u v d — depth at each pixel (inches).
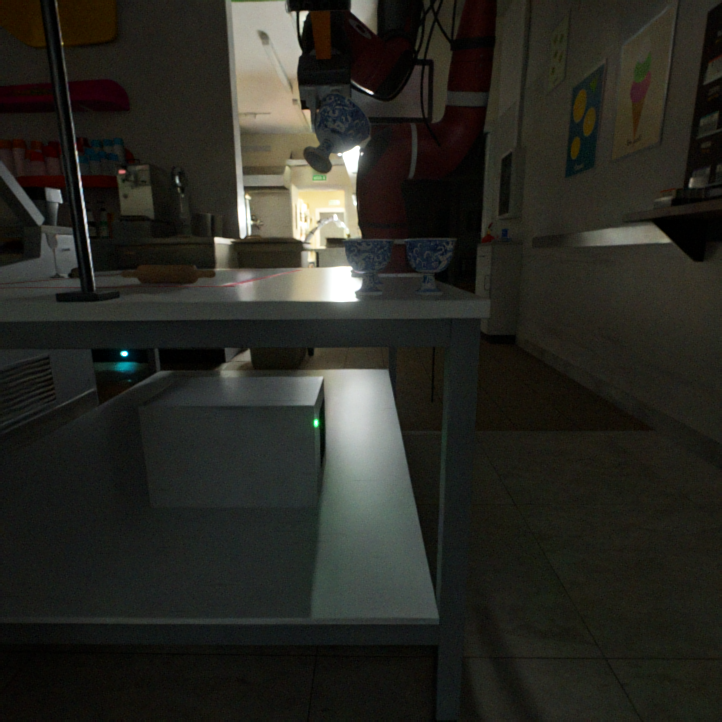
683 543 51.56
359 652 37.79
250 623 29.65
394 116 48.61
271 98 273.38
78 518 41.07
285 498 42.35
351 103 23.69
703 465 70.45
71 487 46.64
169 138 144.12
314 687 34.73
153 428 40.89
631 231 92.11
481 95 43.51
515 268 160.39
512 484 65.21
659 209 67.29
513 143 168.10
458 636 29.73
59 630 29.94
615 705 33.10
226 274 61.06
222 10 135.68
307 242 133.06
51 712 32.90
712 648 37.79
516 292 162.29
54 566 34.68
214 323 25.16
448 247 25.74
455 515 27.71
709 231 70.87
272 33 193.28
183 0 135.28
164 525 39.92
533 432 83.99
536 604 42.80
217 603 30.89
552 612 41.82
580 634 39.35
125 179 132.54
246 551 36.33
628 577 46.24
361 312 24.55
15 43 138.79
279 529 39.23
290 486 42.07
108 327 25.27
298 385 46.48
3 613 30.09
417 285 35.95
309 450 41.23
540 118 141.45
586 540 52.30
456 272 298.62
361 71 32.39
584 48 112.24
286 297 26.50
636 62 89.90
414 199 420.85
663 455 74.08
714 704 33.07
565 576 46.49
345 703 33.46
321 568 34.29
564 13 123.58
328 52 26.86
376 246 25.88
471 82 42.75
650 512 57.82
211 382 47.85
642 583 45.37
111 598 31.39
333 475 48.80
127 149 144.11
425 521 56.34
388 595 31.50
